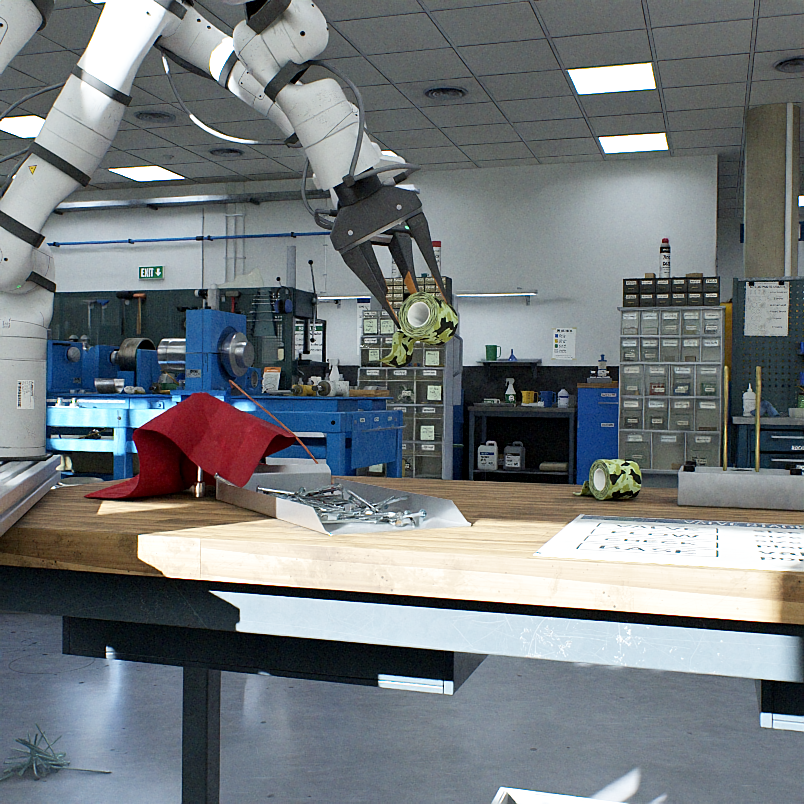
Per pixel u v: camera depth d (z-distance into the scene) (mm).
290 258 7157
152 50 6381
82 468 5055
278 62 1097
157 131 8368
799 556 881
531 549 918
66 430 6792
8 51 840
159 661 1248
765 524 1103
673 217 9047
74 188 1417
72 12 5759
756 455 1314
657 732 2964
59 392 4417
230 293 7132
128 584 1037
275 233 10222
